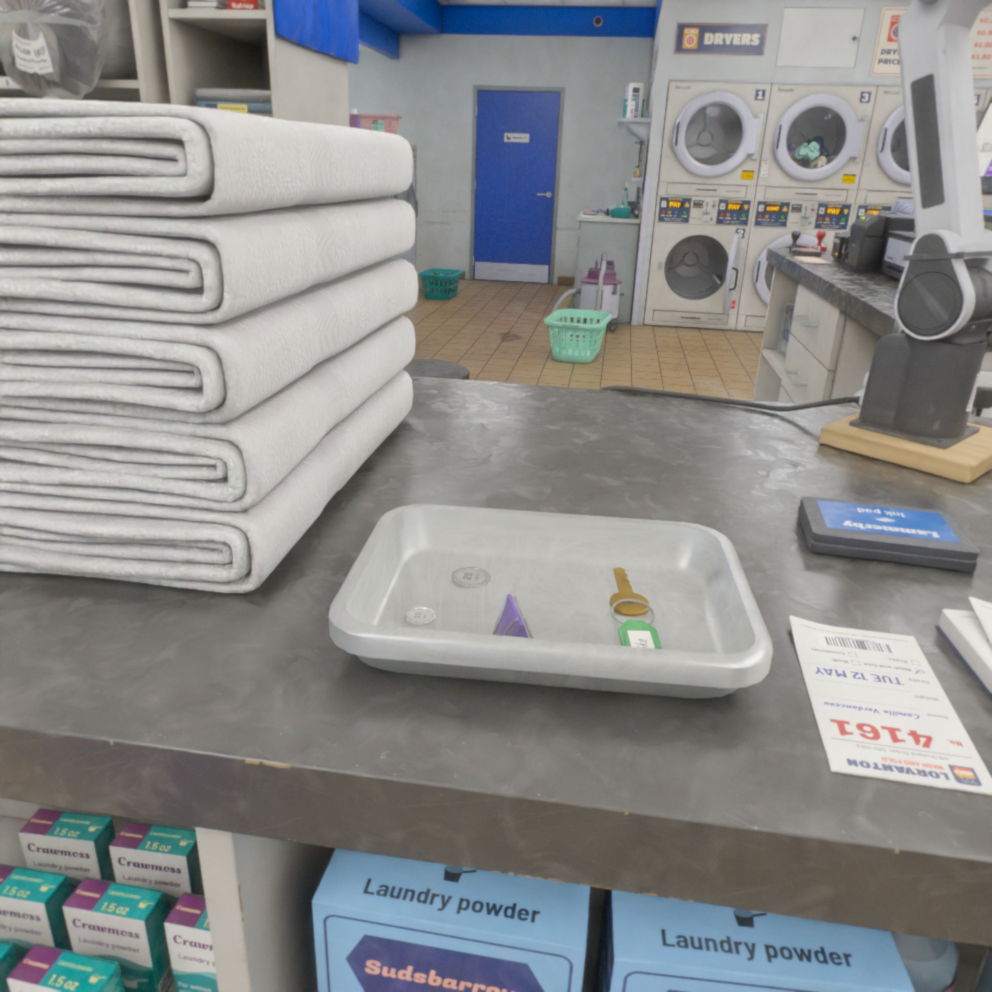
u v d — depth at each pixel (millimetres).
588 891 446
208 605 458
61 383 429
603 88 8572
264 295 437
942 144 675
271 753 346
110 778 360
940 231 675
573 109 8691
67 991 499
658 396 912
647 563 510
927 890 315
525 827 334
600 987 471
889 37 6100
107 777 360
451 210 9277
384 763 343
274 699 381
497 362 5658
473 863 346
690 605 469
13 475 457
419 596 467
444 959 434
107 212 396
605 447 740
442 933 426
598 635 435
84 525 456
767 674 414
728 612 437
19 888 567
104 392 422
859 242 2151
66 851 615
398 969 443
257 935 429
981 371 1464
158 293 406
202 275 400
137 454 444
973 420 865
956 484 681
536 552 517
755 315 7020
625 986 416
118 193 385
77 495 458
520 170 9003
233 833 386
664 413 849
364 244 593
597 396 903
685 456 724
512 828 335
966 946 628
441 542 521
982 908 314
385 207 658
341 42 2517
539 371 5455
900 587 506
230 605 458
